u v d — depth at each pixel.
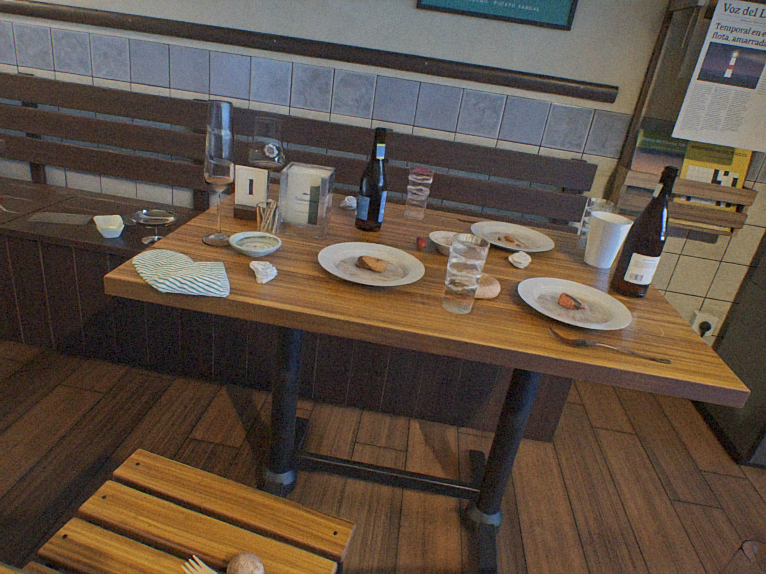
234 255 0.949
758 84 1.473
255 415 1.675
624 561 1.350
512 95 1.750
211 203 2.032
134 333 1.770
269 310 0.795
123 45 1.832
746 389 0.758
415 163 1.878
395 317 0.815
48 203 1.879
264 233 1.008
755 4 1.398
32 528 1.204
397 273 0.965
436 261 1.063
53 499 1.284
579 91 1.703
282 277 0.892
